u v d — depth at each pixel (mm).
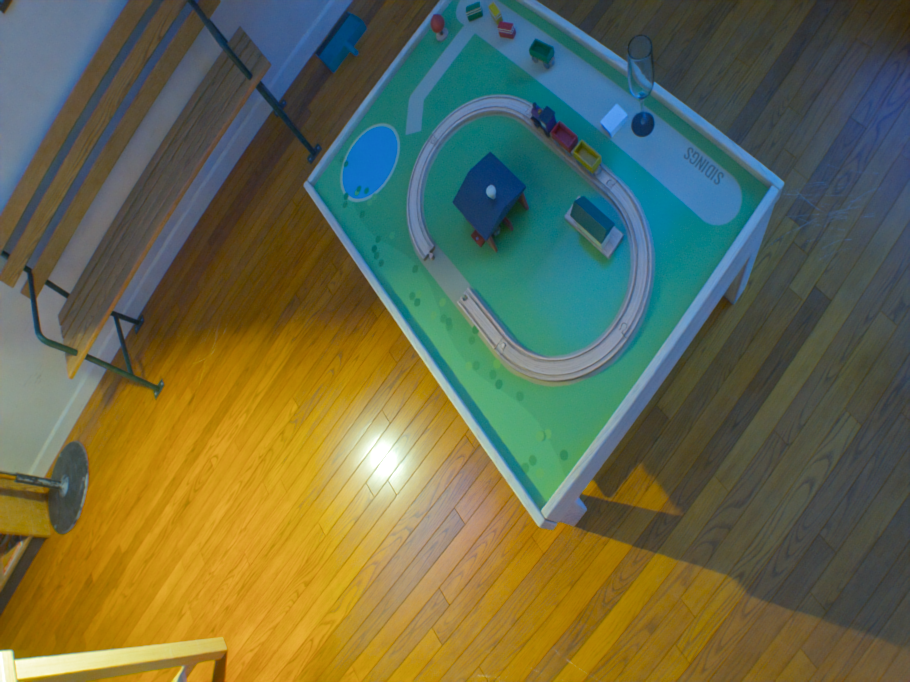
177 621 1949
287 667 1694
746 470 1280
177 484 2133
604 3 1838
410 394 1763
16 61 1653
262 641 1761
